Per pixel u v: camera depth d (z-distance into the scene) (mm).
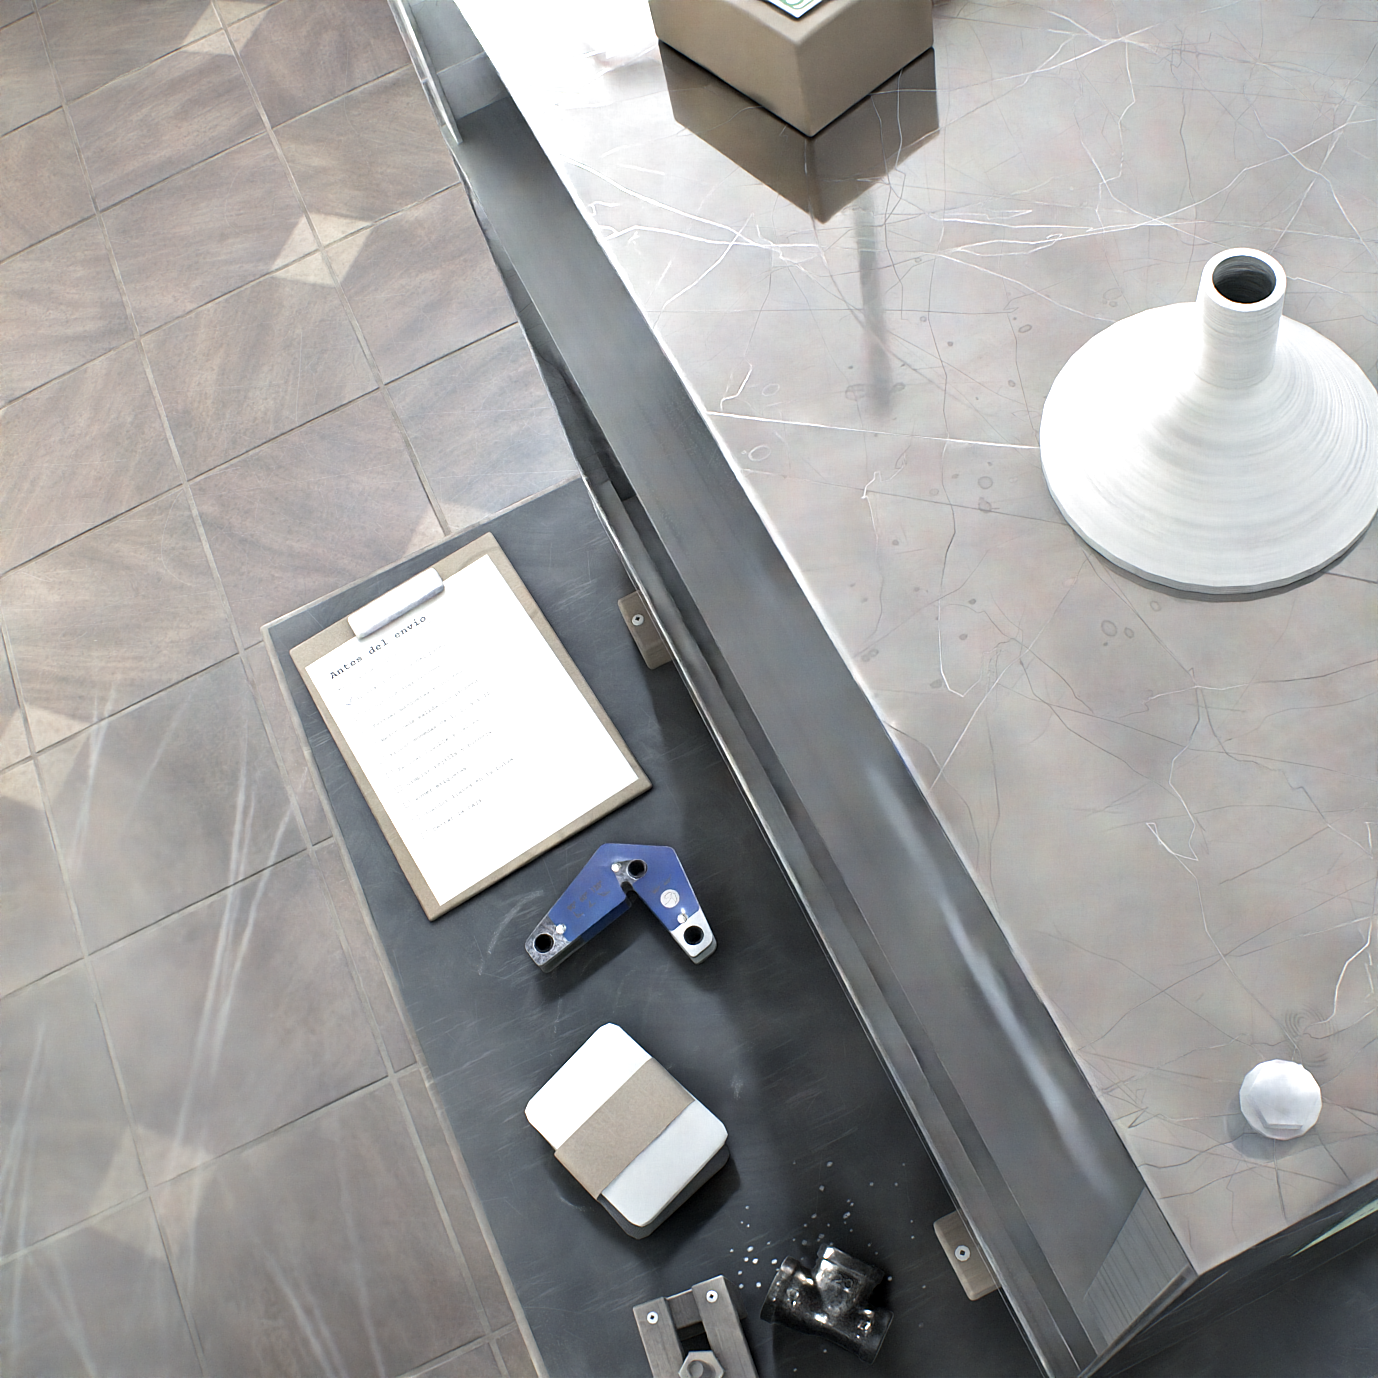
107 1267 1614
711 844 990
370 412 2057
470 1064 953
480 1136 933
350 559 1958
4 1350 1591
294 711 1089
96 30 2537
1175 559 311
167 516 2040
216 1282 1589
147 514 2048
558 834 1006
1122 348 324
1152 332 320
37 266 2300
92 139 2409
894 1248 865
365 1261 1574
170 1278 1598
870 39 373
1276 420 299
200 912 1779
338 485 2012
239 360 2139
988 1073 520
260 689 1897
